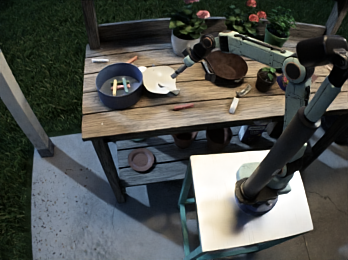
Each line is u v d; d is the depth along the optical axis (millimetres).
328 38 306
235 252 1337
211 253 1456
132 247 1457
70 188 1629
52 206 1553
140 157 1493
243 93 990
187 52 775
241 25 1051
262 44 565
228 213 907
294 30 1225
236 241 852
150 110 930
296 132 444
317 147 1518
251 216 902
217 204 924
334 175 1756
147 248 1460
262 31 1218
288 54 530
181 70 821
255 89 1013
